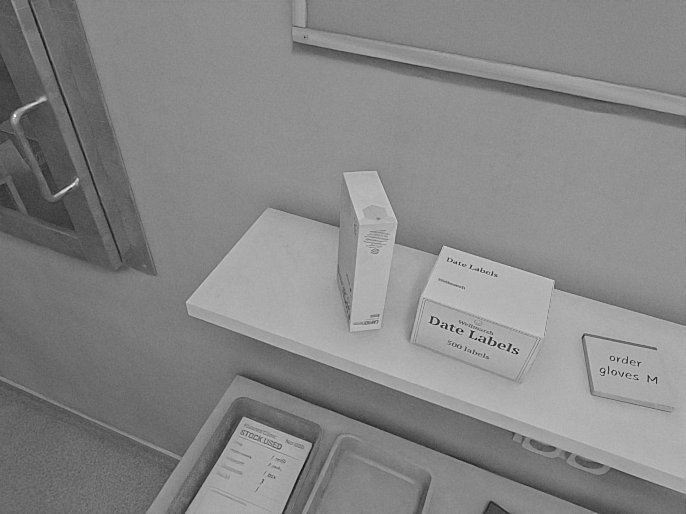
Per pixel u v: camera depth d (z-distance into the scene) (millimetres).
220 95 614
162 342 1105
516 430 470
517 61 452
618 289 577
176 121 669
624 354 513
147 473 1601
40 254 1058
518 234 580
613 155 483
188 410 1299
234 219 752
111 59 643
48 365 1487
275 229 652
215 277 580
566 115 476
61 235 867
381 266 467
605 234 539
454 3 441
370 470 897
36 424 1708
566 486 870
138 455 1643
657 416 469
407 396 878
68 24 627
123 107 690
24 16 592
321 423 964
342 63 528
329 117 576
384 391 896
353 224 454
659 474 433
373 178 481
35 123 698
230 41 561
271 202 699
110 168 778
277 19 524
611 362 504
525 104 484
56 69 653
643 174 484
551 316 559
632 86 429
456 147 540
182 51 594
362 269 465
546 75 446
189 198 760
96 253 862
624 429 458
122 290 1023
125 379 1327
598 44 419
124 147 742
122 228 864
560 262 583
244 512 827
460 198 579
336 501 854
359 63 521
